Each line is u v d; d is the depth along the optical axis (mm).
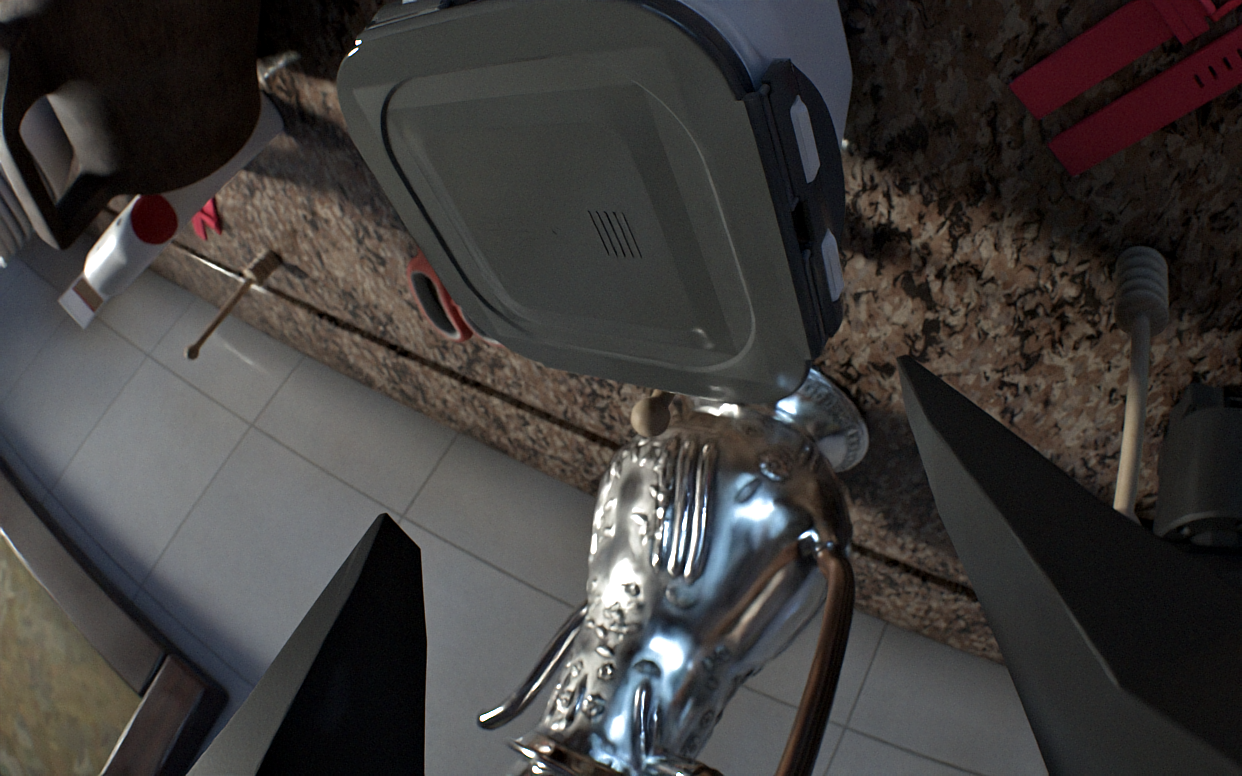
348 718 91
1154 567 53
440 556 602
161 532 615
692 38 116
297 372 712
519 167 162
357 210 443
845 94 204
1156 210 197
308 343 684
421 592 115
